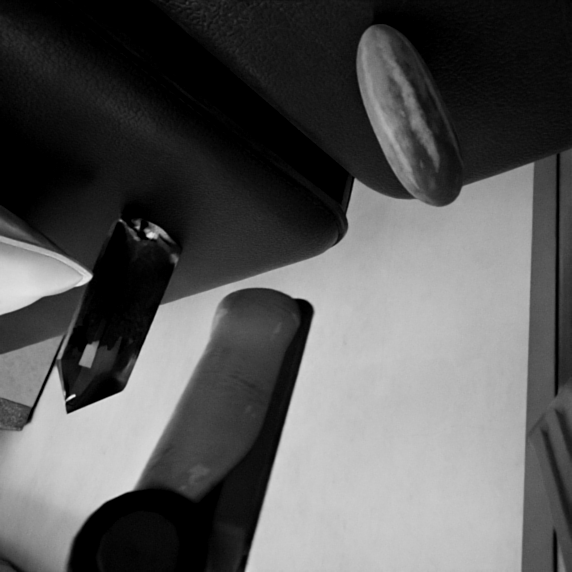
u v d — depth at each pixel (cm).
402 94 14.5
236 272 30.2
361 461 33.1
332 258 45.0
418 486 29.4
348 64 17.1
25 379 86.1
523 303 29.8
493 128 18.1
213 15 16.7
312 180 24.3
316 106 19.2
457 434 29.1
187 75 20.5
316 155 24.8
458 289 33.6
